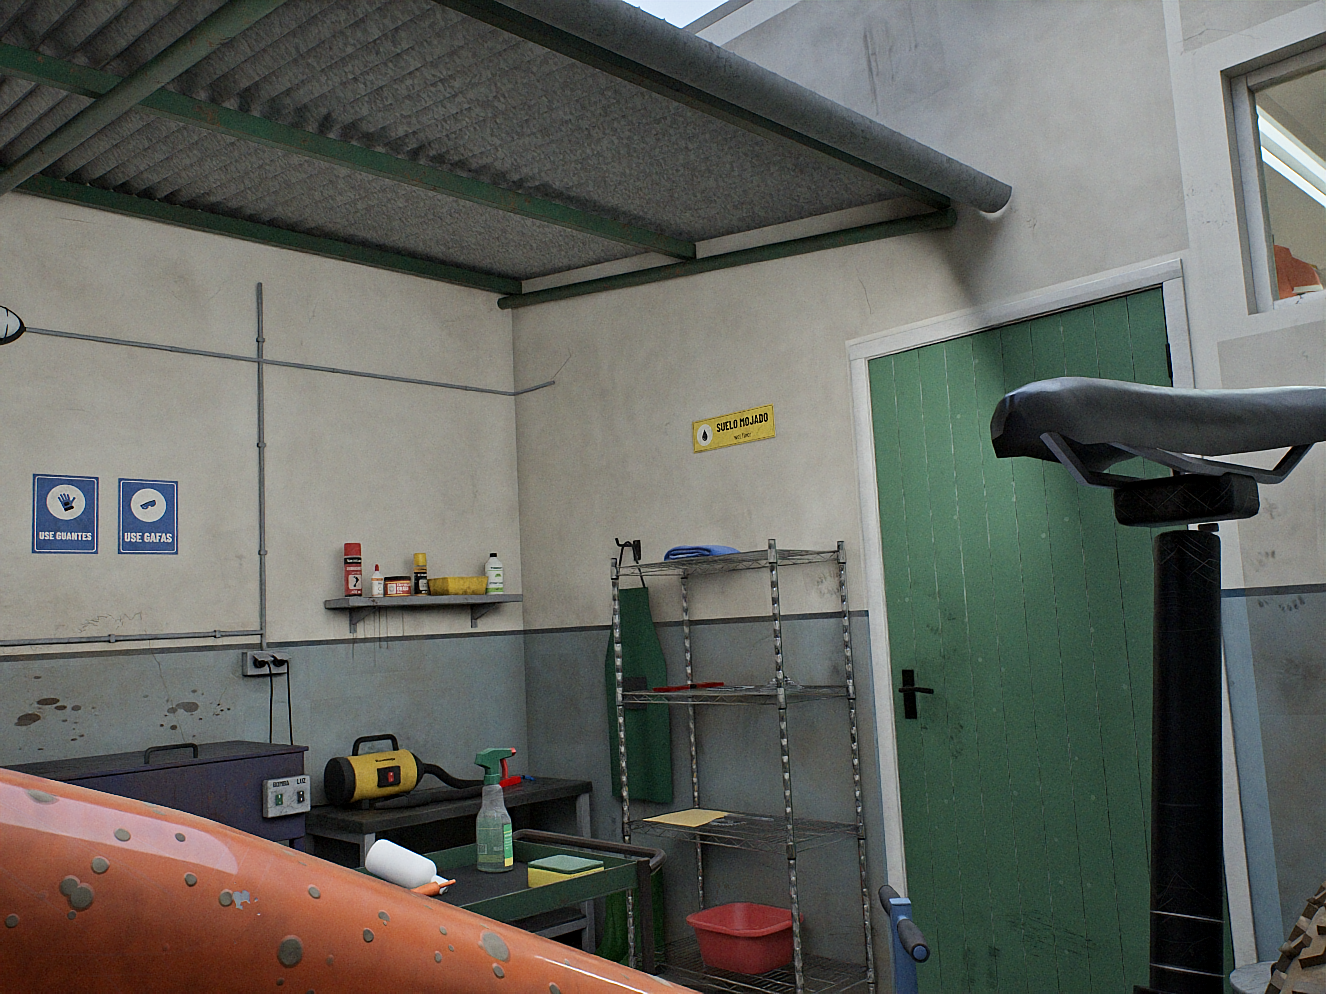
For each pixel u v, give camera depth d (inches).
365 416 175.16
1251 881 107.27
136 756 136.55
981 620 129.20
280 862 7.18
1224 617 110.07
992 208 128.50
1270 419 19.06
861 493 141.36
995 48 131.03
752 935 135.18
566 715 182.24
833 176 131.65
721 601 158.62
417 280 185.02
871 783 139.03
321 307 172.08
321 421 169.77
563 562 184.51
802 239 147.15
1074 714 120.71
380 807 151.74
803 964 139.93
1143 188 117.71
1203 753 17.90
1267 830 106.46
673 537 166.16
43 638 139.17
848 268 145.05
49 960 5.92
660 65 91.64
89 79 106.76
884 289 140.85
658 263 171.11
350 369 174.31
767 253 151.39
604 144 124.69
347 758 156.96
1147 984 113.94
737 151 125.93
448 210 152.93
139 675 147.04
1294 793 104.93
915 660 135.33
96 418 147.12
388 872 80.91
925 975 132.45
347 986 7.05
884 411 140.14
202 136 125.58
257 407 162.89
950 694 131.68
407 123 120.85
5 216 142.35
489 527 189.23
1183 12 115.51
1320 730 103.60
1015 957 124.38
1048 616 123.33
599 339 180.38
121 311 151.01
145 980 6.25
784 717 130.39
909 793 135.12
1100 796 118.27
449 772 178.07
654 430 170.13
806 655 147.24
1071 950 119.81
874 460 140.87
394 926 7.52
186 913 6.46
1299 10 107.57
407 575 177.02
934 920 131.91
